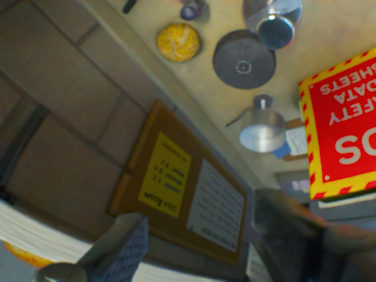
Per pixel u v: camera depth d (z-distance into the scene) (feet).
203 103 2.140
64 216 1.018
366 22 1.054
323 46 1.322
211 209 2.011
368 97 1.066
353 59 1.284
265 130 1.740
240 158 2.729
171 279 0.561
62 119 1.126
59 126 1.103
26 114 0.958
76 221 1.065
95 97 1.325
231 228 2.247
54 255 0.342
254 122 1.535
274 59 1.334
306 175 2.565
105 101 1.383
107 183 1.281
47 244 0.338
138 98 1.630
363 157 0.937
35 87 1.013
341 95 1.242
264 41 1.005
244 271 2.472
